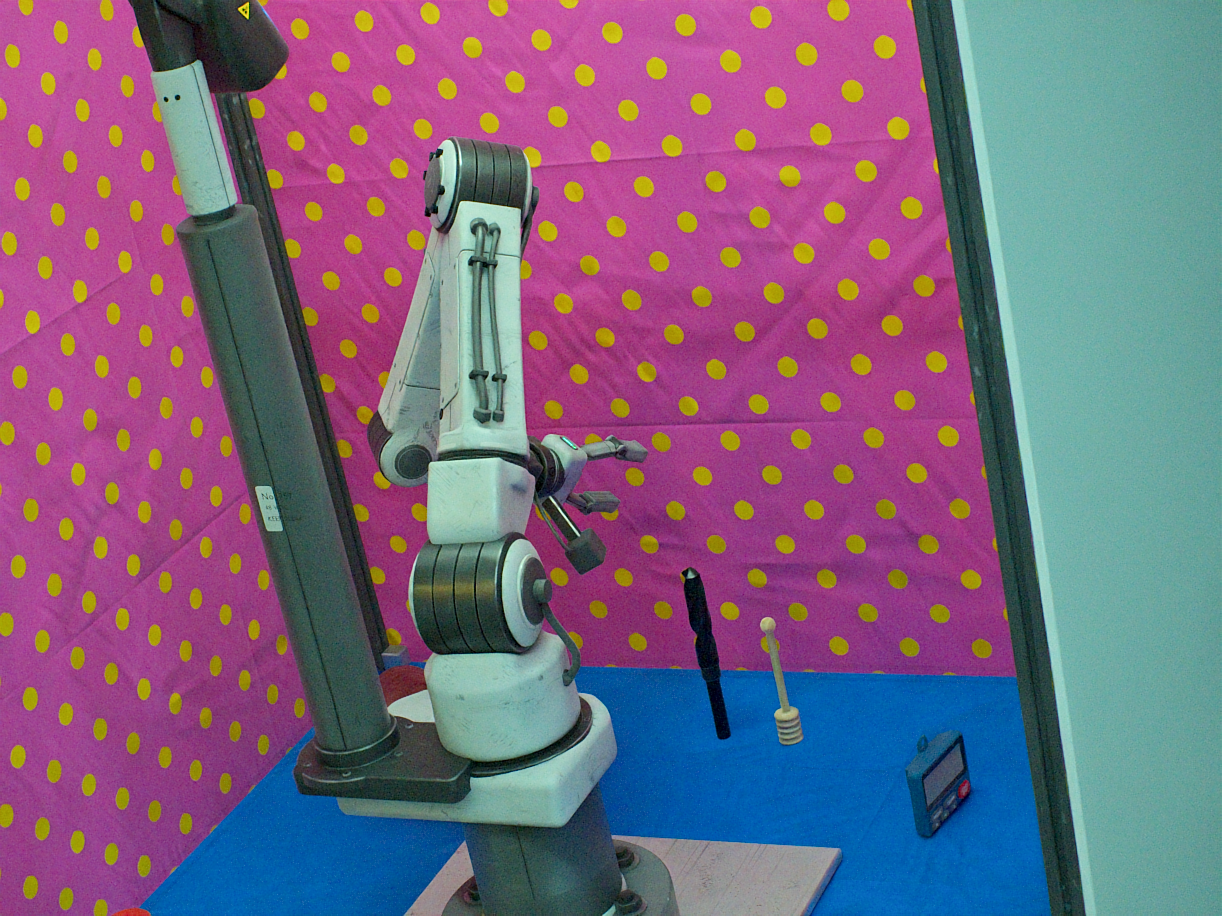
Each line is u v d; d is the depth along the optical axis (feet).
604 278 6.506
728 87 6.116
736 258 6.316
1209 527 5.192
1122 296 4.546
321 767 5.406
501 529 5.226
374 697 5.370
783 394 6.432
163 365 6.474
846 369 6.322
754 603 6.755
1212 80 5.306
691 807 6.235
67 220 6.117
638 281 6.467
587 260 6.504
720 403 6.524
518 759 5.292
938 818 5.881
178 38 4.829
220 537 6.698
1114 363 4.483
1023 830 5.810
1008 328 3.907
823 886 5.736
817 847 5.866
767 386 6.442
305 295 6.938
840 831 5.980
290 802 6.700
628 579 6.898
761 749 6.435
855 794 6.126
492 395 5.329
